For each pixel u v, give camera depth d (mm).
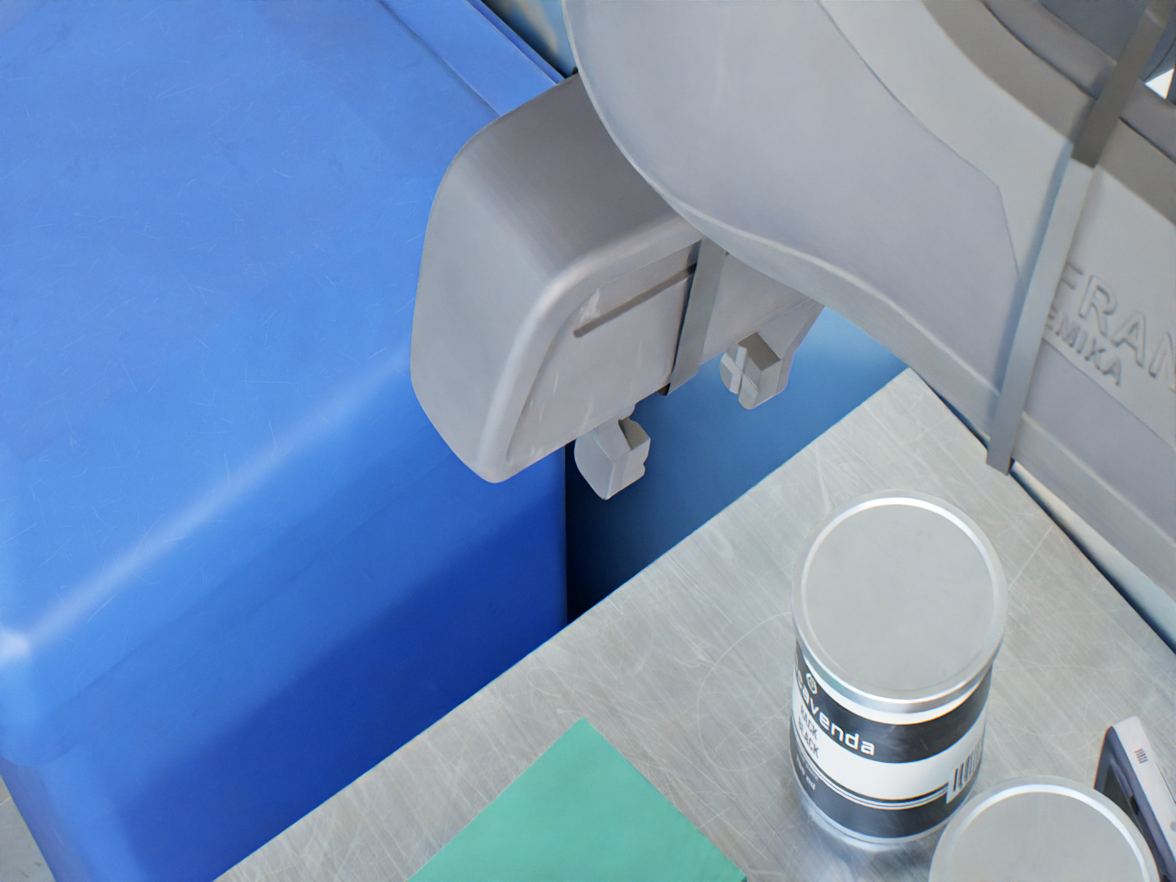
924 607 1030
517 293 562
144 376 1318
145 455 1289
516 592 1561
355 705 1500
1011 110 356
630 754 1137
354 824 1137
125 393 1312
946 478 1212
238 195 1401
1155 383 343
